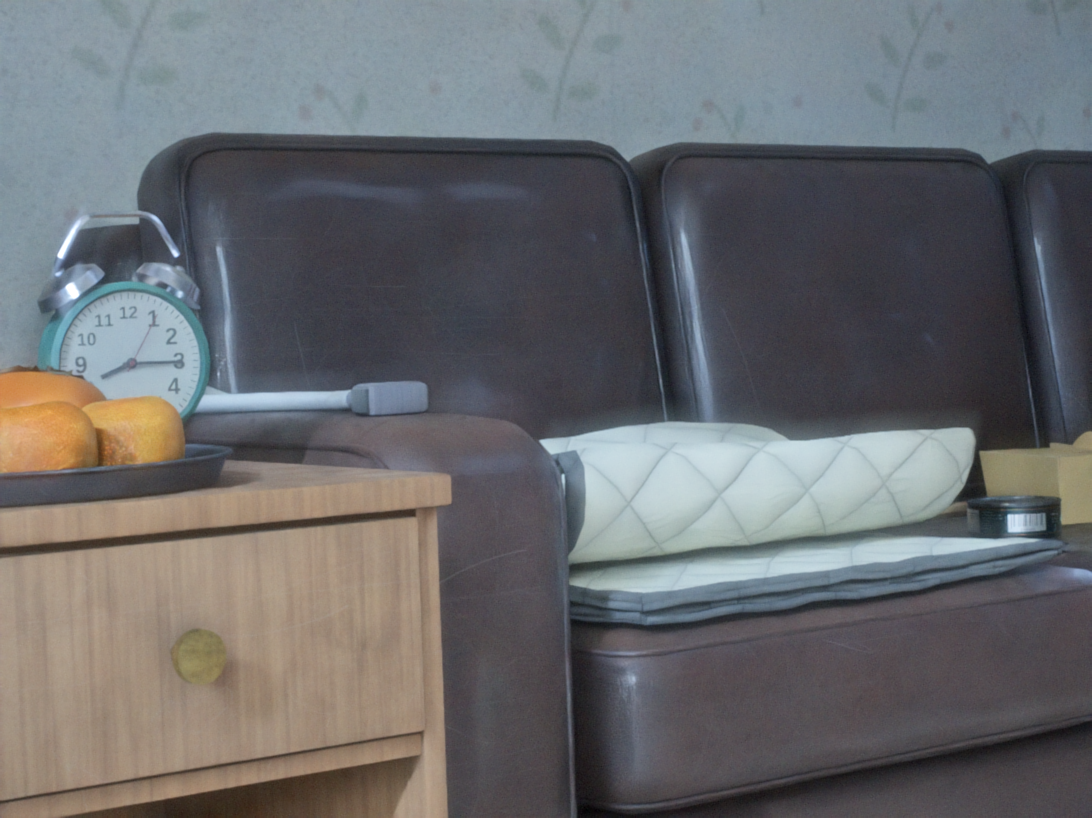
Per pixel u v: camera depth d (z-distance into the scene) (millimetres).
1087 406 2653
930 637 1721
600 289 2230
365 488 1247
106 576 1159
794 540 1905
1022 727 1795
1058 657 1807
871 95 2860
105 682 1159
